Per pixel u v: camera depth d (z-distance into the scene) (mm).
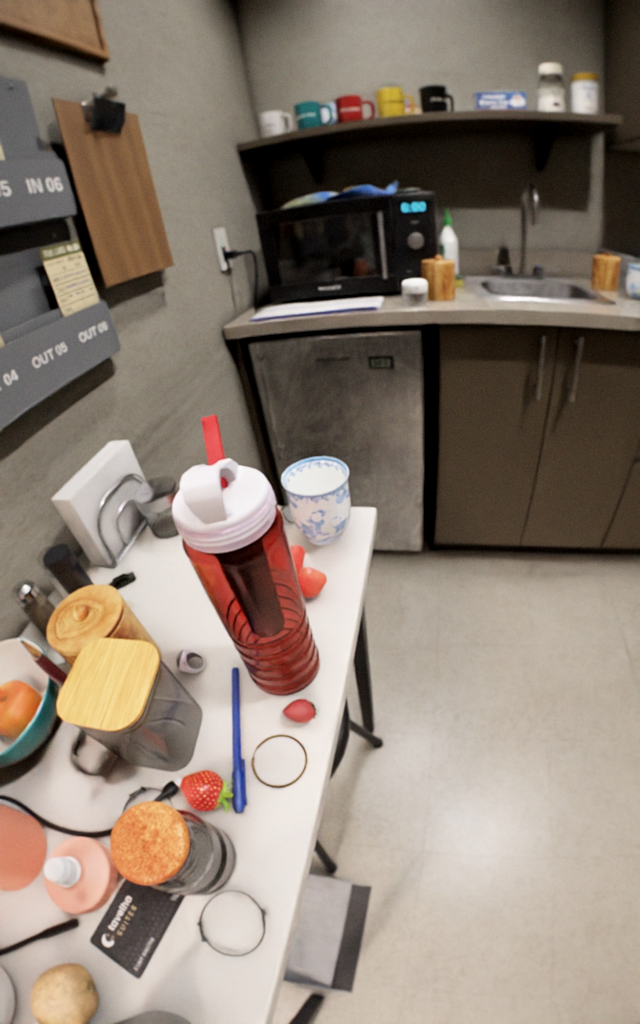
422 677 1124
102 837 275
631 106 671
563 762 849
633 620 1114
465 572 1404
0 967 175
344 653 404
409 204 868
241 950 204
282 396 1169
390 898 687
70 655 325
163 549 571
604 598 1204
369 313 911
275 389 1159
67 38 362
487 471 1167
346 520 510
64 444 558
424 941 602
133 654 303
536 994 469
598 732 883
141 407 734
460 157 1035
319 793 298
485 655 1141
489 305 869
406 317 898
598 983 452
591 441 1020
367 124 871
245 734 347
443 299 938
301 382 1128
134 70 526
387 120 853
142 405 736
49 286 486
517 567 1380
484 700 1032
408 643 1222
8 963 183
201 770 323
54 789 309
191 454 919
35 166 383
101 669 293
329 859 725
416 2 724
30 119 372
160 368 781
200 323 913
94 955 197
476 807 816
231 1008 172
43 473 522
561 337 867
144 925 218
